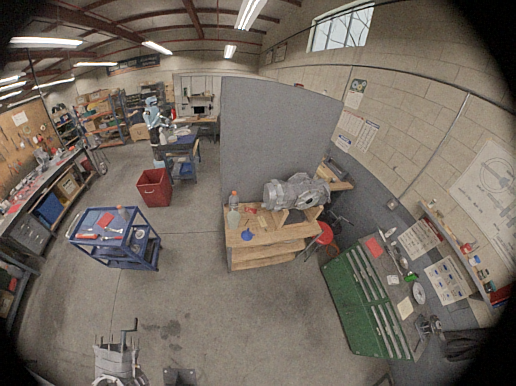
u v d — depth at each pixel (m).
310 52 1.900
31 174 0.974
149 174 2.063
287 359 0.841
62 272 0.877
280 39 2.819
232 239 1.035
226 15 2.474
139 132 3.768
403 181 0.939
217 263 1.597
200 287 1.350
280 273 1.576
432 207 0.645
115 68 3.458
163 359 0.703
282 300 1.329
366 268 0.918
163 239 1.707
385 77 0.857
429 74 0.419
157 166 2.663
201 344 0.904
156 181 2.198
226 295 1.327
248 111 0.777
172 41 3.445
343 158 1.768
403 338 0.387
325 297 1.343
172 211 2.079
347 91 1.438
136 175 2.621
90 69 2.908
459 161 0.388
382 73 0.870
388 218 1.118
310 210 1.164
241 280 1.476
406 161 0.885
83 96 2.159
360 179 1.506
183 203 2.232
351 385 0.503
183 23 2.771
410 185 0.855
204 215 2.112
